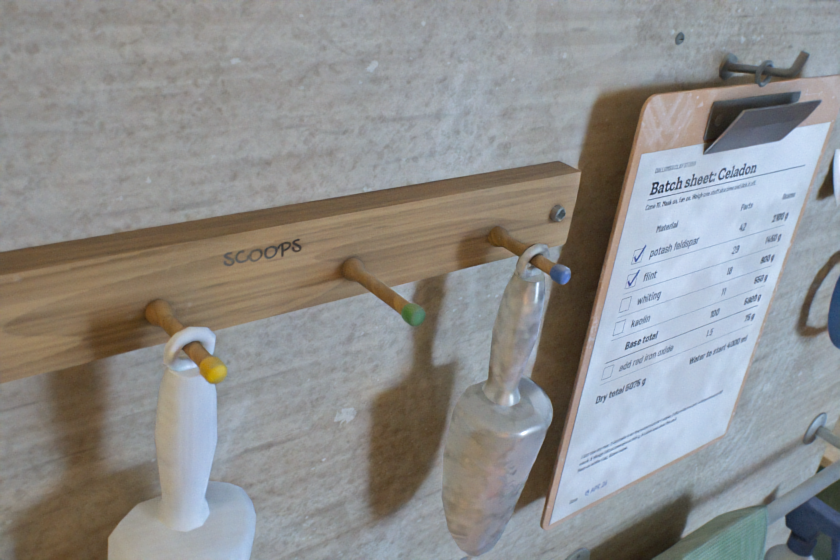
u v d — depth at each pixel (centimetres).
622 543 80.9
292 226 39.0
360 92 40.5
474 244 47.3
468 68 44.1
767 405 88.9
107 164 34.4
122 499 42.0
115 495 41.6
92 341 35.2
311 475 49.8
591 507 73.8
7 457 37.1
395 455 53.9
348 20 38.5
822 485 90.9
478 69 44.5
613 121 53.3
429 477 57.1
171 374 34.5
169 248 35.6
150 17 33.0
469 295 51.8
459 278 50.5
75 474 39.7
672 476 81.5
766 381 86.0
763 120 55.8
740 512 82.5
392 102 42.0
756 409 87.5
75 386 37.7
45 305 33.3
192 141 36.3
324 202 41.5
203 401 35.0
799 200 67.1
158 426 35.5
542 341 58.6
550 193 49.5
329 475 50.8
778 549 102.2
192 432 35.3
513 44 45.3
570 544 74.2
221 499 39.6
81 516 40.9
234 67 36.0
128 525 37.4
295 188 40.6
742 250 64.7
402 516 57.1
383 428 52.0
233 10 34.9
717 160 57.2
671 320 62.4
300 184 40.6
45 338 33.9
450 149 45.7
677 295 61.5
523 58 46.2
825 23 64.0
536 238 50.4
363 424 50.7
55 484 39.2
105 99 33.2
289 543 51.1
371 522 55.3
